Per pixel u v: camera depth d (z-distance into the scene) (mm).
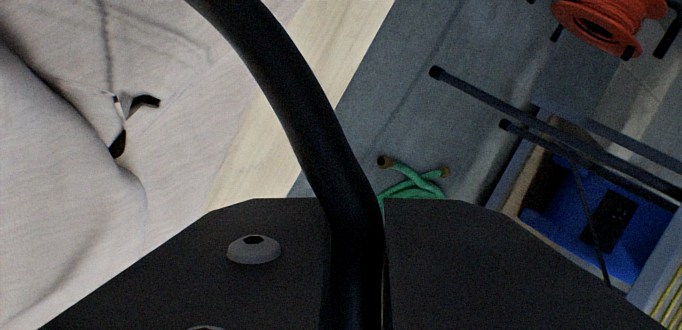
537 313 81
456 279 88
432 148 2357
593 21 2314
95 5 225
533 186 2787
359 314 104
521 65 2531
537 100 2680
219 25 104
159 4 234
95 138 226
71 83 224
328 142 101
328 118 102
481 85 2402
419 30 2044
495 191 2689
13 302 225
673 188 1845
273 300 84
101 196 232
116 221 242
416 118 2220
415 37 2045
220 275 89
